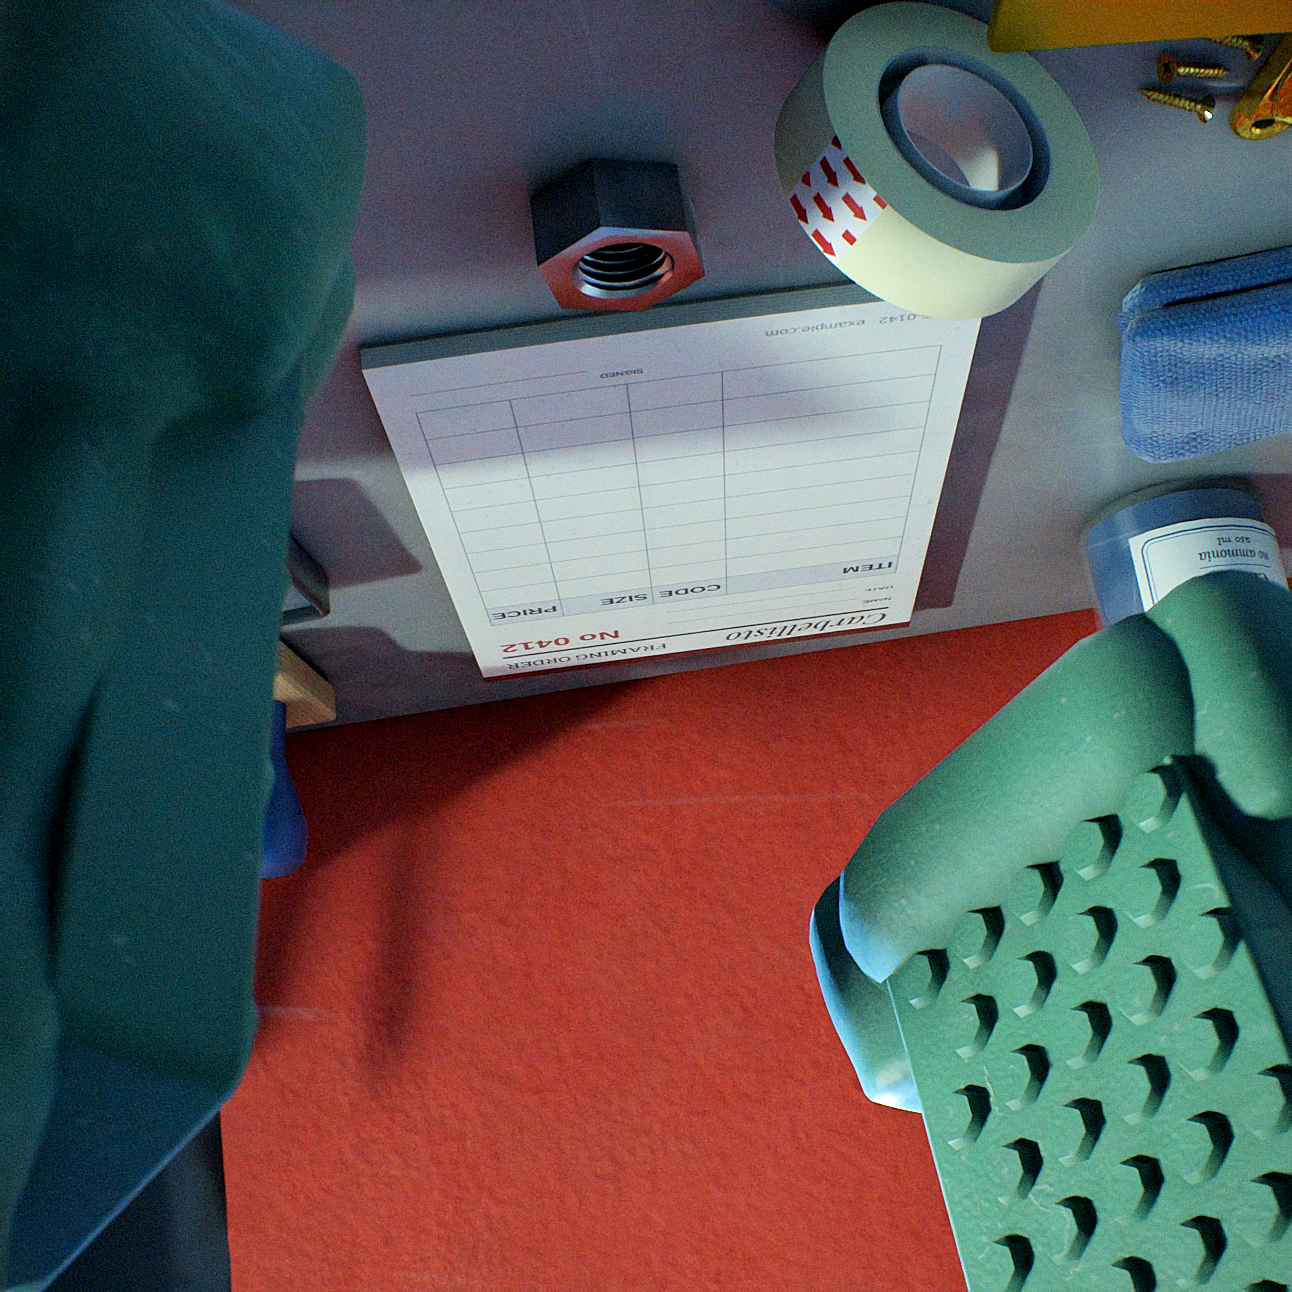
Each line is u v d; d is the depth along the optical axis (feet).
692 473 1.564
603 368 1.372
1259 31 0.984
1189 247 1.335
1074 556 1.914
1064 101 1.050
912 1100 0.326
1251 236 1.328
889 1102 0.328
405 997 2.055
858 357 1.402
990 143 1.055
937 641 2.113
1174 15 0.963
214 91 0.187
